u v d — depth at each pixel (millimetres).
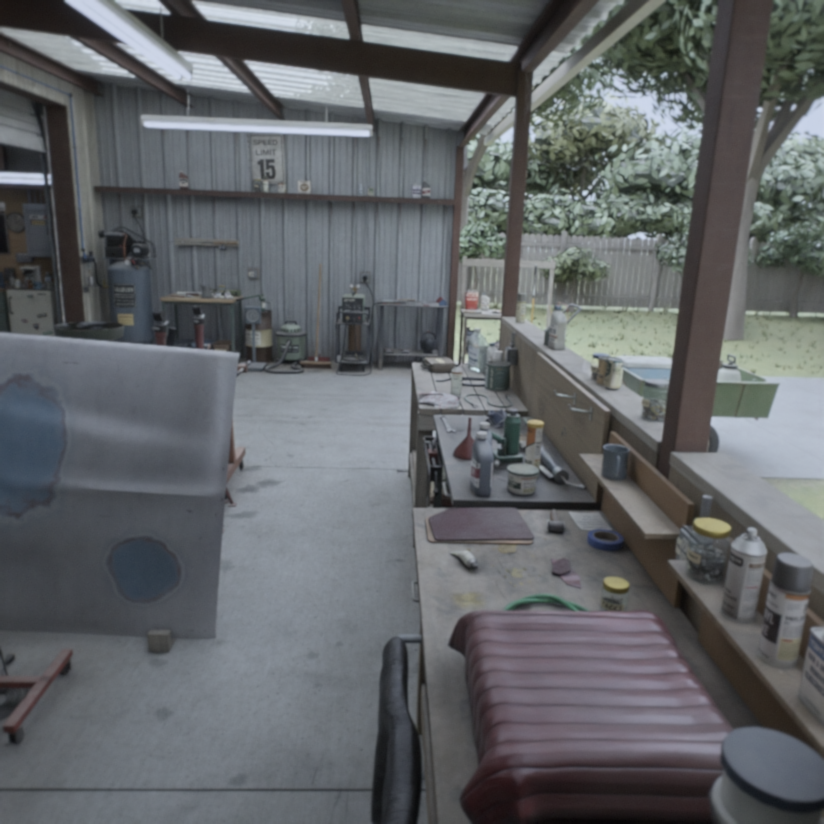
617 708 1239
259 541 4108
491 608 1844
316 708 2706
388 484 5095
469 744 1353
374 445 5994
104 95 8794
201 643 3096
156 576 3020
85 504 2973
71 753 2435
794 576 1223
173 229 9238
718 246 1862
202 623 3060
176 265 9356
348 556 3961
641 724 1200
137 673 2876
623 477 2211
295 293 9506
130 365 3037
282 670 2929
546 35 4265
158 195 9123
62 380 3004
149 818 2182
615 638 1454
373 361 9741
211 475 3043
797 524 1519
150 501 2994
